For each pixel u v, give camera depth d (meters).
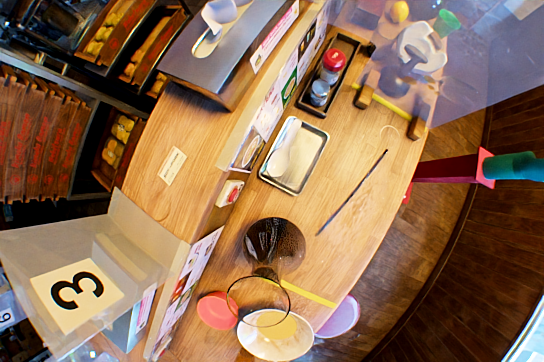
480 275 0.728
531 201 0.534
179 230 0.280
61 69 0.612
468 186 1.178
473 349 0.473
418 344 0.862
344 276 0.440
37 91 0.384
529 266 0.418
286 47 0.267
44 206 1.551
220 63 0.207
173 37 0.936
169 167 0.284
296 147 0.460
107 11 0.628
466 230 1.036
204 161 0.277
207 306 0.466
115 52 0.655
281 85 0.315
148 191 0.289
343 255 0.442
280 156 0.456
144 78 0.931
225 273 0.476
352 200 0.443
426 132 0.420
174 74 0.215
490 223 0.825
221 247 0.478
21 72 0.360
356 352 1.248
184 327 0.490
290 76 0.335
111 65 0.676
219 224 0.419
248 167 0.396
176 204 0.282
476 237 0.908
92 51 0.656
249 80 0.259
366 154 0.441
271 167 0.456
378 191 0.436
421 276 1.210
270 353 0.399
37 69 0.341
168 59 0.217
